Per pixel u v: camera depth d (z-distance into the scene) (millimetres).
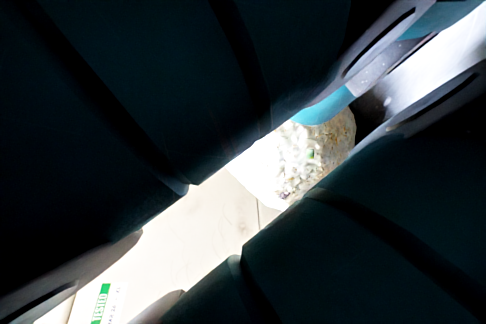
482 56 93
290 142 131
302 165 134
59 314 228
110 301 237
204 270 267
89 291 239
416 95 120
